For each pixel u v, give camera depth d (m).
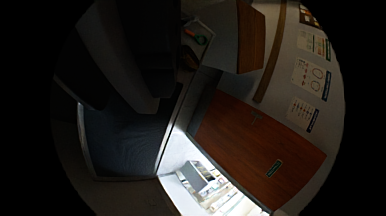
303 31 0.743
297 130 0.880
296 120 0.908
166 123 0.637
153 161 0.712
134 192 0.585
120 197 0.466
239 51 0.855
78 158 0.462
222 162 1.402
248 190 1.019
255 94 1.349
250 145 1.167
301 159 0.667
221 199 2.816
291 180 0.672
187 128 2.045
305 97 0.842
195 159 2.821
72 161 0.381
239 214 2.391
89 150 0.369
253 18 0.749
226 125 1.463
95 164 0.413
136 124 0.519
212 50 1.097
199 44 0.529
